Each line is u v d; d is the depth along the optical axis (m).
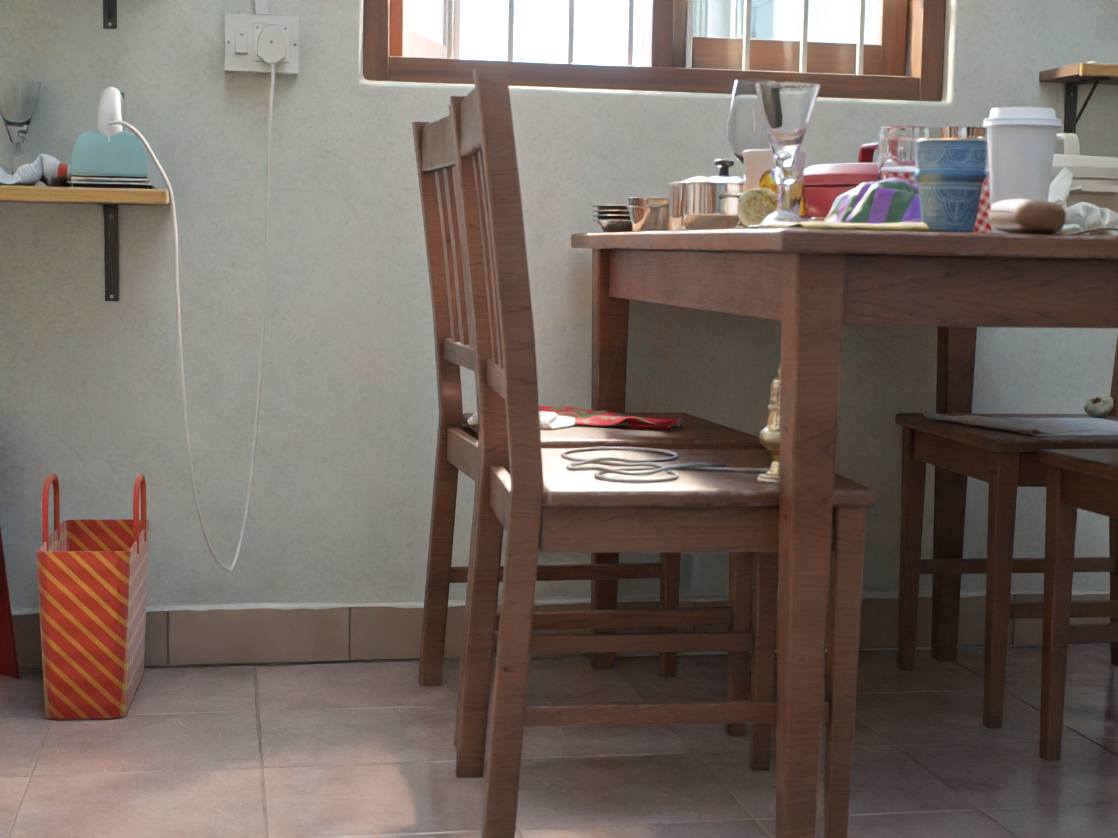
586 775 2.489
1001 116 2.174
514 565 2.058
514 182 2.013
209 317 3.036
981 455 2.812
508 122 2.005
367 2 3.061
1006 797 2.426
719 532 2.095
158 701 2.842
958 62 3.240
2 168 2.948
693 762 2.562
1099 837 2.266
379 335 3.093
